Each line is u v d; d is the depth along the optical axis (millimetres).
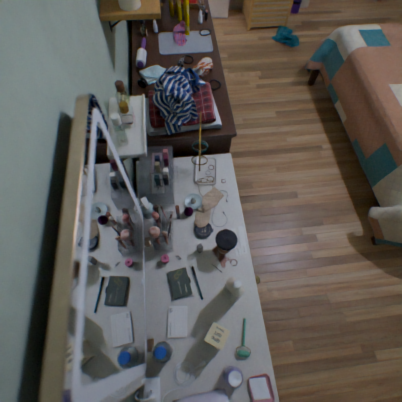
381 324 1756
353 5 3343
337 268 1908
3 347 340
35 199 446
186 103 1170
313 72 2590
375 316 1776
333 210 2105
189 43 1601
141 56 1464
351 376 1624
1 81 387
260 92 2644
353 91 2063
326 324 1748
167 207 1256
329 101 2617
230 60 2837
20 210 402
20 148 417
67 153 591
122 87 913
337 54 2221
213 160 1371
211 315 1059
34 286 420
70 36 677
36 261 432
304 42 3001
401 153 1689
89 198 500
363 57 2009
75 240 423
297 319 1755
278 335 1711
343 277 1882
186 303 1075
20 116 426
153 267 1134
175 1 1779
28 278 406
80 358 397
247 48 2929
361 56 2018
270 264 1907
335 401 1568
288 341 1698
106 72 1017
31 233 425
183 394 945
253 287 1109
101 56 965
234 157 2299
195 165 1346
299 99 2617
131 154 901
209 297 1088
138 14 991
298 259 1928
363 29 2148
